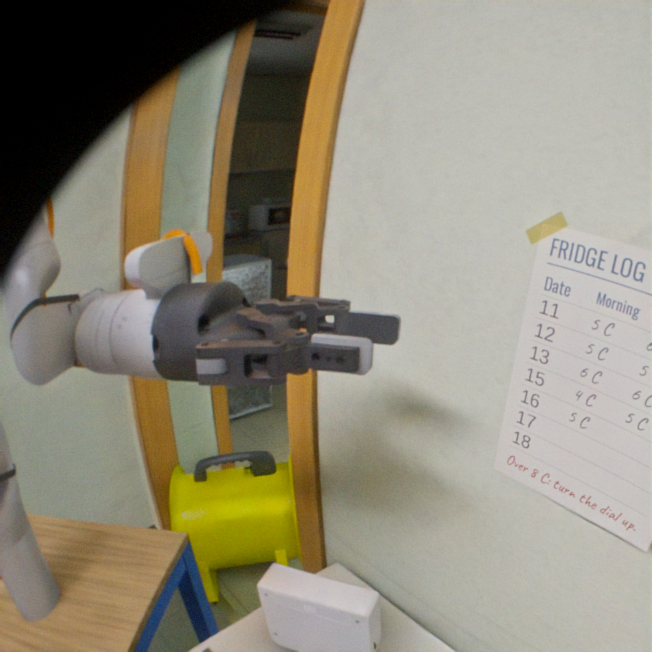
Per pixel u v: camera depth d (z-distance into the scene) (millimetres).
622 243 295
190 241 264
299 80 2953
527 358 377
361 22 295
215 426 1672
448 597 568
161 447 1319
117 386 1241
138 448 1367
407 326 438
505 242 345
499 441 426
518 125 289
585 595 445
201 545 1305
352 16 284
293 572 448
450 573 547
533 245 333
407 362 457
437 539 536
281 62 2395
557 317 348
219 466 1775
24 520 460
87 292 294
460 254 372
